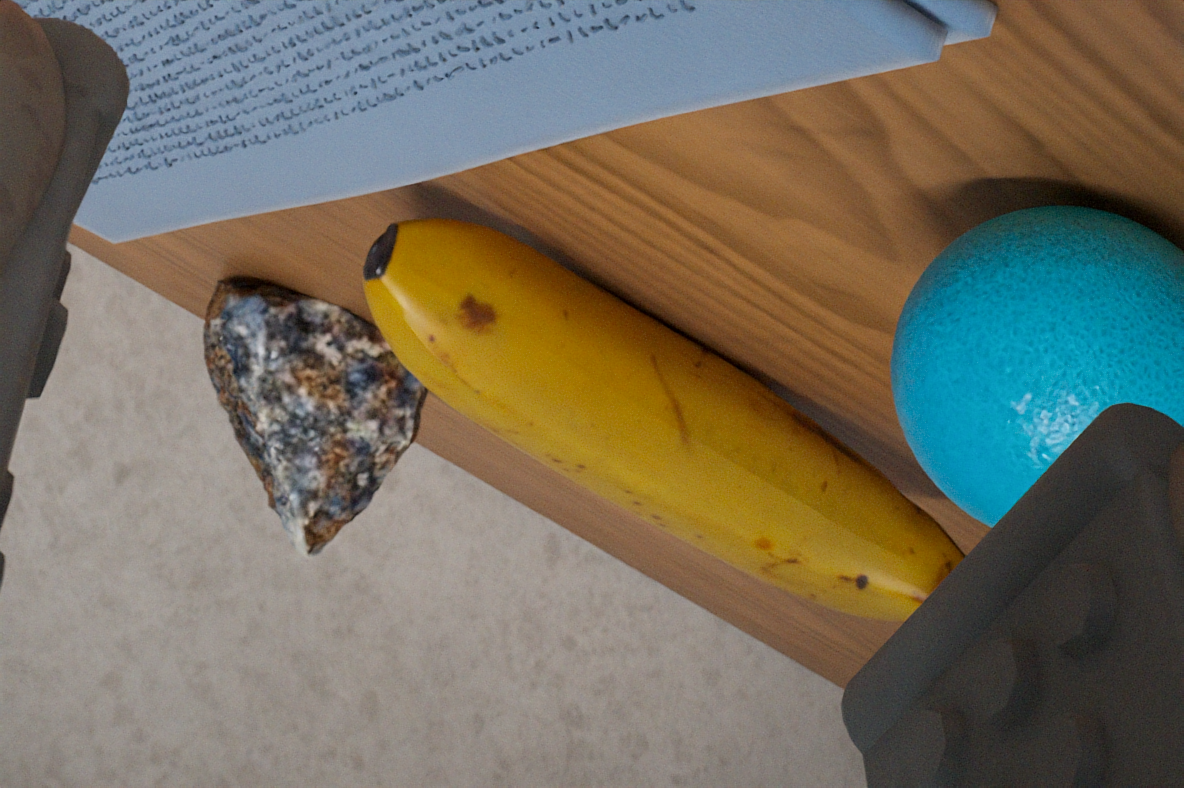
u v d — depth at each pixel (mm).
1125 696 69
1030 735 73
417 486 692
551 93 363
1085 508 74
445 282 446
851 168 372
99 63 67
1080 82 315
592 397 458
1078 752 69
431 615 690
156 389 647
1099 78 312
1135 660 69
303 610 666
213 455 655
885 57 305
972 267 335
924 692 80
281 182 463
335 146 429
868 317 433
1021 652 74
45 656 621
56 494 627
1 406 56
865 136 359
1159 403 320
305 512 568
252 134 446
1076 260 328
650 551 695
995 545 77
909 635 80
